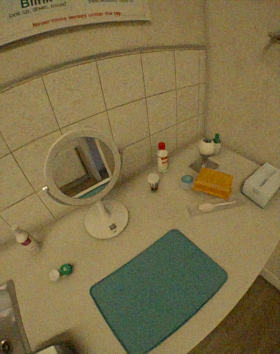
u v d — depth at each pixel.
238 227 0.434
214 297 0.303
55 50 0.322
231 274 0.336
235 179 0.586
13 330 0.316
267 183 0.467
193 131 0.785
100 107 0.464
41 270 0.394
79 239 0.475
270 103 0.490
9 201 0.413
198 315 0.278
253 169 0.612
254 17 0.361
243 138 0.666
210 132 0.817
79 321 0.288
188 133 0.769
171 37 0.479
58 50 0.326
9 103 0.311
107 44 0.386
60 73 0.353
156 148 0.686
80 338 0.255
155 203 0.555
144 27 0.412
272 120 0.514
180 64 0.549
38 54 0.304
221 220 0.464
